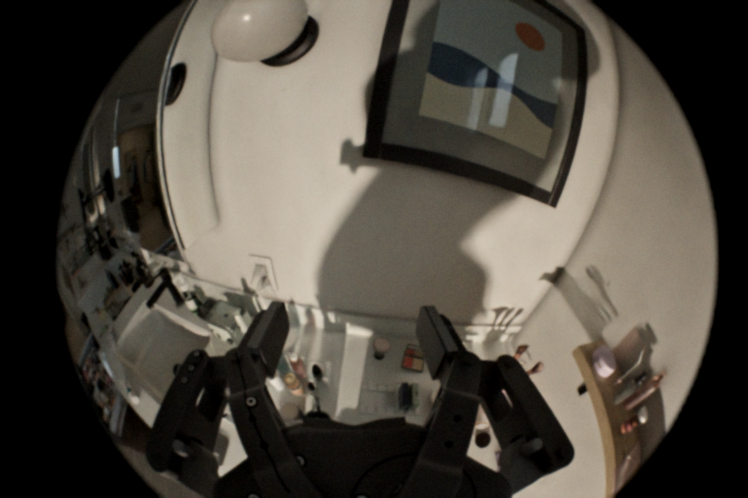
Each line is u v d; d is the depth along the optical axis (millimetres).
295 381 368
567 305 416
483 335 616
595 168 282
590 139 245
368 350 563
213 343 440
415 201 377
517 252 435
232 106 248
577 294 386
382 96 248
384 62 212
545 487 157
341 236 425
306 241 434
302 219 403
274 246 443
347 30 183
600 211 318
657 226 137
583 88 164
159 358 397
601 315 289
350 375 487
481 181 323
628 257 228
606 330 262
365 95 265
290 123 288
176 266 504
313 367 409
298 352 510
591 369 202
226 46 90
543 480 185
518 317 583
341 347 555
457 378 63
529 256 440
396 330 593
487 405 66
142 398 158
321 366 492
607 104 169
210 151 297
